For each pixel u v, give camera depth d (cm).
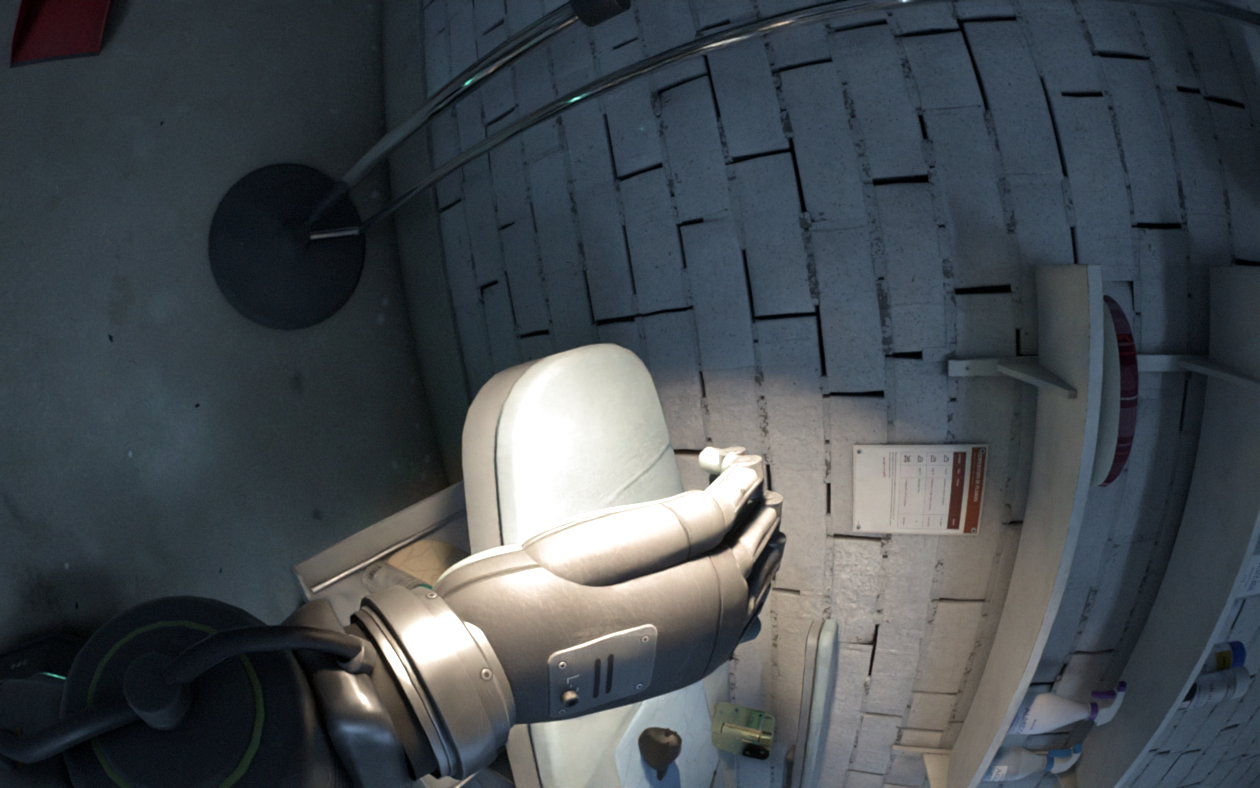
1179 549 34.4
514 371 38.4
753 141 61.3
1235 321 22.8
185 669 5.1
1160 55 21.7
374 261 106.2
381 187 105.8
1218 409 27.6
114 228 47.5
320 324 93.9
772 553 21.9
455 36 84.6
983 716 51.4
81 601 38.6
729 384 75.2
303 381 90.3
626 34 65.3
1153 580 39.6
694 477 83.3
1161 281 33.5
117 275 49.8
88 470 44.9
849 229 58.2
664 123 67.4
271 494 82.0
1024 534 50.8
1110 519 44.4
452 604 12.1
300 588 44.4
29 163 25.0
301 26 74.6
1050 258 43.5
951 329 54.2
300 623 9.0
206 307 68.9
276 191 78.3
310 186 85.8
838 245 59.7
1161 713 26.5
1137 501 41.1
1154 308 35.1
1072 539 34.6
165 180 55.8
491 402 35.8
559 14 35.4
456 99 46.8
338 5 81.8
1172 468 36.7
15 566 26.1
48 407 37.3
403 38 92.2
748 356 71.7
